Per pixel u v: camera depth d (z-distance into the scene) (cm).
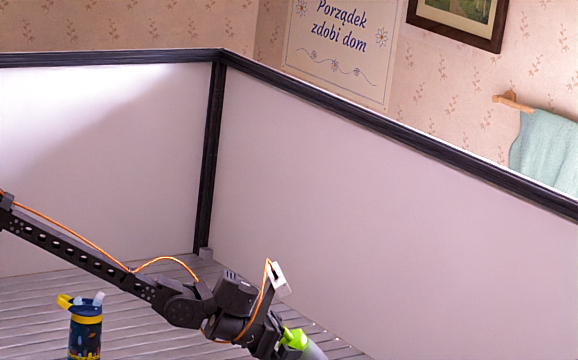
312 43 497.5
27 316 337.0
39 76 343.9
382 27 468.7
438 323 323.5
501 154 434.3
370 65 475.4
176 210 384.8
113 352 324.4
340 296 349.8
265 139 366.3
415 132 320.5
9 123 343.0
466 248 313.7
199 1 501.7
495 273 307.6
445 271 319.7
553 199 288.2
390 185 330.8
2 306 339.5
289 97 356.5
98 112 358.3
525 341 303.0
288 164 359.9
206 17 506.0
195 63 372.4
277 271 257.6
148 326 341.3
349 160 341.2
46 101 347.6
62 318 338.1
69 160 357.6
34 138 348.9
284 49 510.1
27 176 351.3
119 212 373.0
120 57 354.2
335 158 345.2
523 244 300.2
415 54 458.3
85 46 478.0
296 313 362.8
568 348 293.7
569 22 407.6
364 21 475.2
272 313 266.3
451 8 440.4
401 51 463.2
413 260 327.6
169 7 494.4
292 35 505.6
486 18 429.5
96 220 369.1
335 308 351.9
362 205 339.4
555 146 405.4
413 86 460.8
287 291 254.2
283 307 365.4
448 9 441.4
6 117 341.9
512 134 429.8
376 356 341.8
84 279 363.4
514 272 303.2
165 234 385.2
